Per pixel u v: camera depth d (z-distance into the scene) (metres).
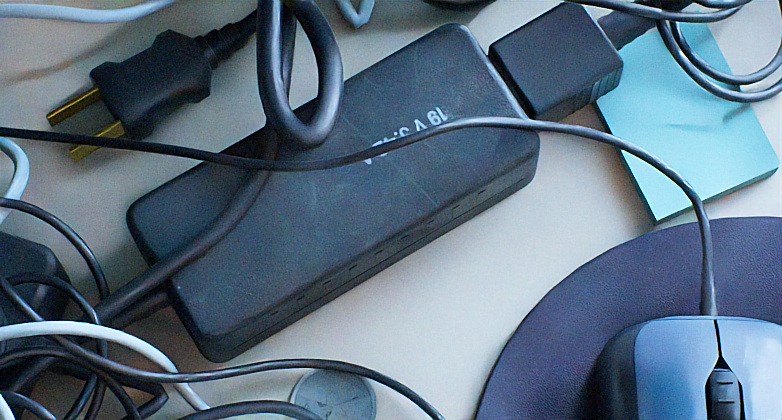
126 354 0.577
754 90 0.599
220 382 0.574
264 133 0.559
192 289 0.551
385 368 0.576
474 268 0.584
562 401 0.569
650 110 0.590
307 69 0.601
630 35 0.583
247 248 0.554
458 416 0.572
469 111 0.565
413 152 0.561
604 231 0.587
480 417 0.567
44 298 0.552
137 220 0.557
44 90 0.599
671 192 0.583
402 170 0.560
